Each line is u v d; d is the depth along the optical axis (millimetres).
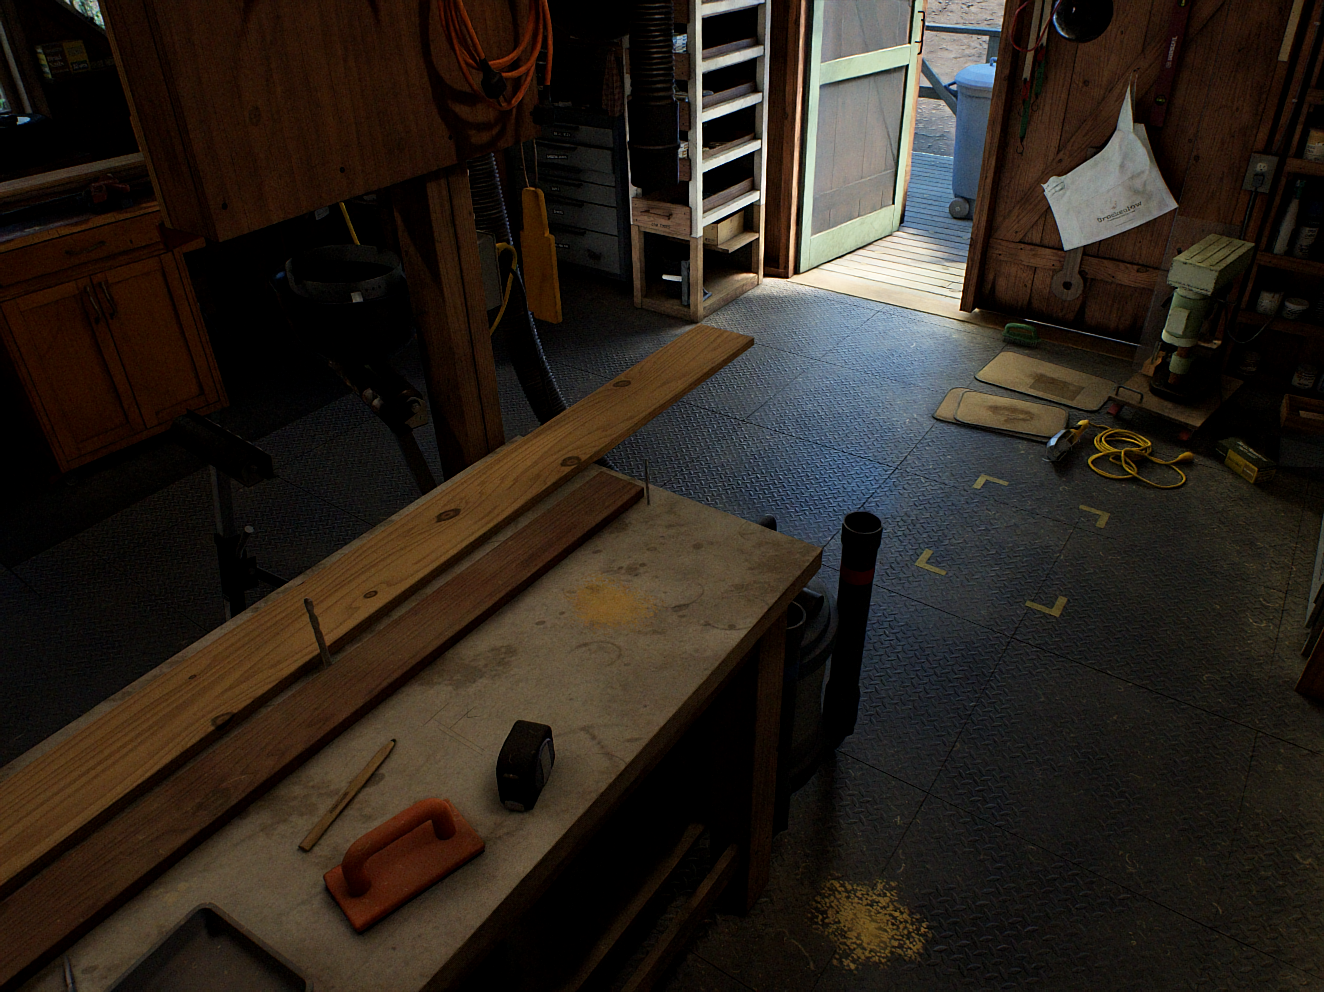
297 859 969
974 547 2781
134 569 2786
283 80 1119
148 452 3364
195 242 3164
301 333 1579
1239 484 3023
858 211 4884
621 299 4432
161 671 1206
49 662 2453
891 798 2043
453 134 1366
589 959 1495
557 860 997
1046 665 2366
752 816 1625
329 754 1087
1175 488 3013
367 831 997
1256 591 2578
